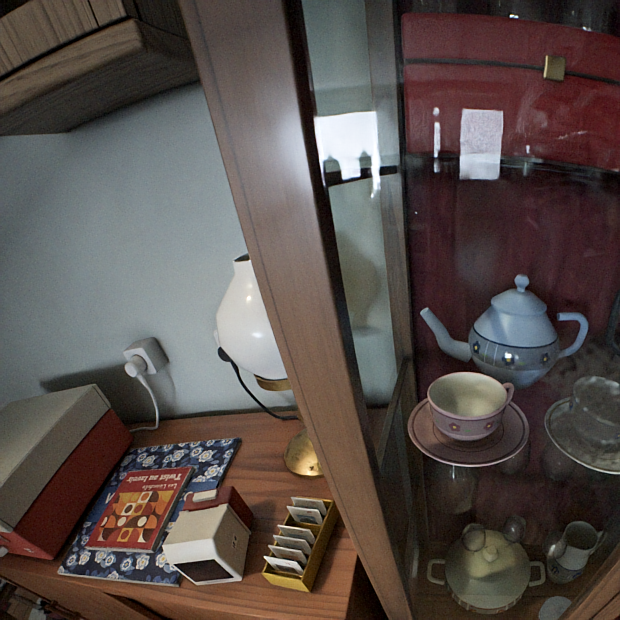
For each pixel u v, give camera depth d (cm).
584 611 50.1
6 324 41.5
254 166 9.7
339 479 26.7
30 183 25.2
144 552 44.1
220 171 31.0
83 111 19.1
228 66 6.6
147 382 59.2
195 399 64.2
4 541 37.0
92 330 47.0
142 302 44.8
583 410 21.3
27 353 47.8
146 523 46.4
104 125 22.8
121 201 30.9
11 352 46.7
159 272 41.1
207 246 39.3
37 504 38.5
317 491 53.0
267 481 54.2
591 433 22.8
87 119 21.2
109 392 60.0
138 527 45.9
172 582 41.5
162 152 27.3
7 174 23.3
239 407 66.9
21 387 54.7
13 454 36.3
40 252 33.1
